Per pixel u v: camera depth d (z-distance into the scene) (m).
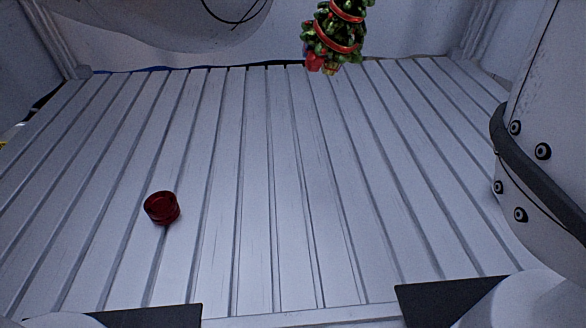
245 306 0.339
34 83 0.667
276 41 0.785
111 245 0.399
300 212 0.435
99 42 0.726
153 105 0.665
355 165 0.506
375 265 0.373
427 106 0.638
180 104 0.657
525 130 0.084
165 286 0.357
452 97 0.663
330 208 0.440
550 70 0.075
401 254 0.383
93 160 0.525
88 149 0.548
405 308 0.291
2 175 0.507
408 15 0.740
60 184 0.483
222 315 0.332
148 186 0.494
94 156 0.533
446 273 0.364
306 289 0.352
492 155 0.520
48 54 0.710
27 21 0.653
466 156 0.519
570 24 0.069
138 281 0.362
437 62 0.796
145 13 0.087
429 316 0.285
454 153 0.525
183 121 0.609
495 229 0.411
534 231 0.088
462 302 0.294
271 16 0.740
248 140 0.561
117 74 0.769
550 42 0.076
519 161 0.083
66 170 0.520
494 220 0.420
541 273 0.238
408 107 0.650
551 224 0.081
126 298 0.347
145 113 0.633
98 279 0.365
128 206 0.448
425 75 0.741
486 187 0.466
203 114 0.627
